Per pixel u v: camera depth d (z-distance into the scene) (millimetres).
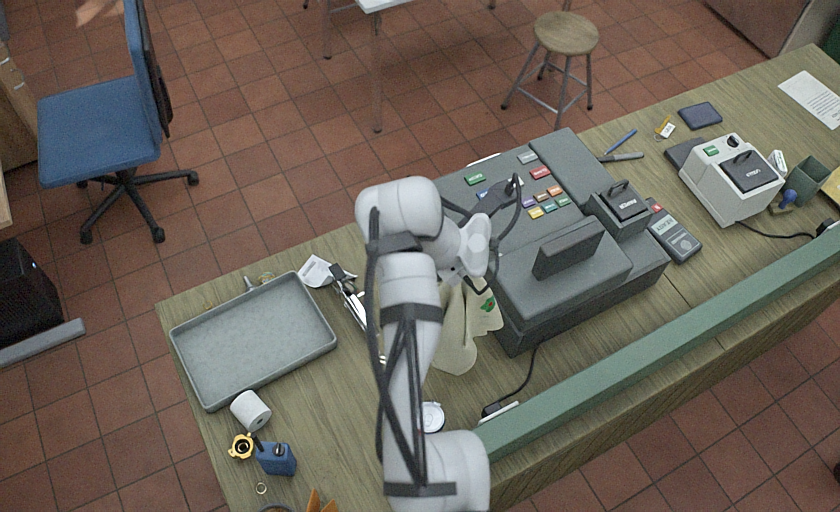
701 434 2238
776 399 2316
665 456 2192
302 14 3407
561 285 1277
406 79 3153
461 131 2978
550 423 1218
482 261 913
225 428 1273
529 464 1257
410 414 703
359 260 1498
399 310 733
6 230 2599
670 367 1378
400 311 732
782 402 2310
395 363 717
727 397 2316
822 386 2349
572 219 1407
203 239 2610
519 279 1281
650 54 3342
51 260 2529
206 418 1282
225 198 2725
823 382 2358
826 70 1949
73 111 2357
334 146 2901
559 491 2120
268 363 1349
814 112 1836
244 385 1320
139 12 2038
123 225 2633
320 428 1282
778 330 2027
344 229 1543
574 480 2141
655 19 3512
